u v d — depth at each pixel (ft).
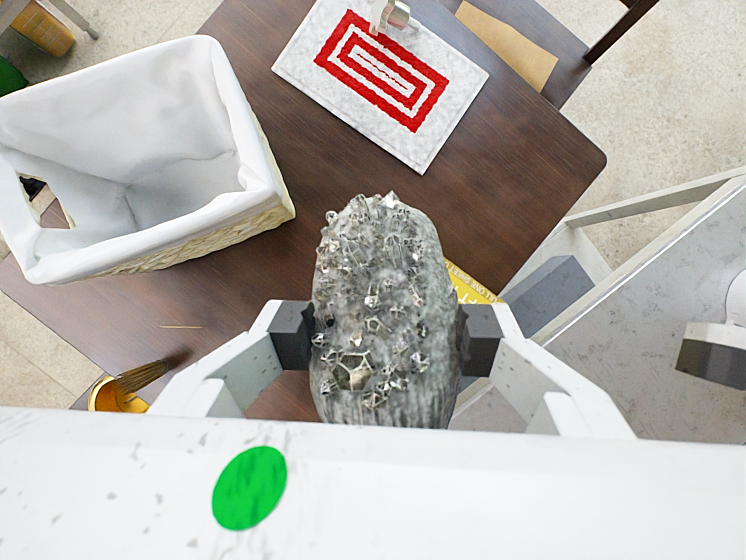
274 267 1.282
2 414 0.179
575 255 3.359
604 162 1.329
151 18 3.568
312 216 1.282
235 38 1.249
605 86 3.819
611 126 3.836
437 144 1.282
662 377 1.676
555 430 0.182
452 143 1.299
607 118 3.831
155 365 1.220
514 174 1.314
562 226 3.383
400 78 1.268
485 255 1.318
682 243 1.660
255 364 0.265
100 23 3.546
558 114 1.315
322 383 0.267
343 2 1.250
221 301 1.276
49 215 1.238
